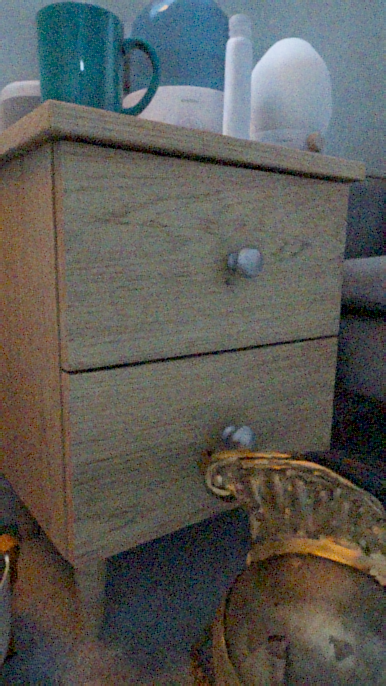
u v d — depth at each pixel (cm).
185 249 46.4
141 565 67.6
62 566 67.1
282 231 53.7
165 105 61.1
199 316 48.7
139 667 51.0
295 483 40.9
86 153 39.1
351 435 117.4
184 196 45.3
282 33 95.9
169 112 60.9
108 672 50.3
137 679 49.5
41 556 69.2
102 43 41.7
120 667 50.9
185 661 51.8
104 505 45.7
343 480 38.7
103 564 52.5
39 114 37.2
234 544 72.8
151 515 49.2
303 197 54.7
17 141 42.2
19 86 50.8
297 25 97.9
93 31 41.1
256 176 50.1
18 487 58.3
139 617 58.0
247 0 89.7
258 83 55.7
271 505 42.4
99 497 45.2
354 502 38.6
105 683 49.0
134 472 47.1
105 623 56.9
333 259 59.6
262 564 42.8
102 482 45.1
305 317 58.3
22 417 53.8
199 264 47.6
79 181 39.1
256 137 57.2
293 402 59.6
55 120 36.1
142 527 48.8
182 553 70.4
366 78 113.0
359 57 110.4
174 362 47.8
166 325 46.5
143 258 43.8
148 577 65.1
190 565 67.7
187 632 55.8
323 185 56.4
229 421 53.6
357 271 84.2
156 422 47.7
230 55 49.9
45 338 44.8
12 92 51.2
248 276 48.0
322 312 60.1
